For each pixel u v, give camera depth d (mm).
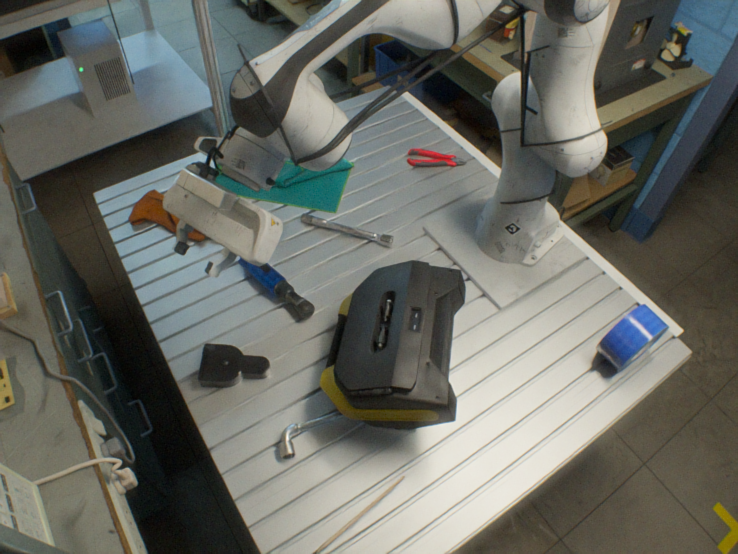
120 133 2228
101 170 2425
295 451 890
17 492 634
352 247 1201
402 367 809
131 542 725
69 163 2455
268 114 596
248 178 721
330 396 880
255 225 711
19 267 976
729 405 1745
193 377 988
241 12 3456
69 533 686
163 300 1096
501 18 1613
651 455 1634
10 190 1110
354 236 1222
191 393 967
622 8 1266
